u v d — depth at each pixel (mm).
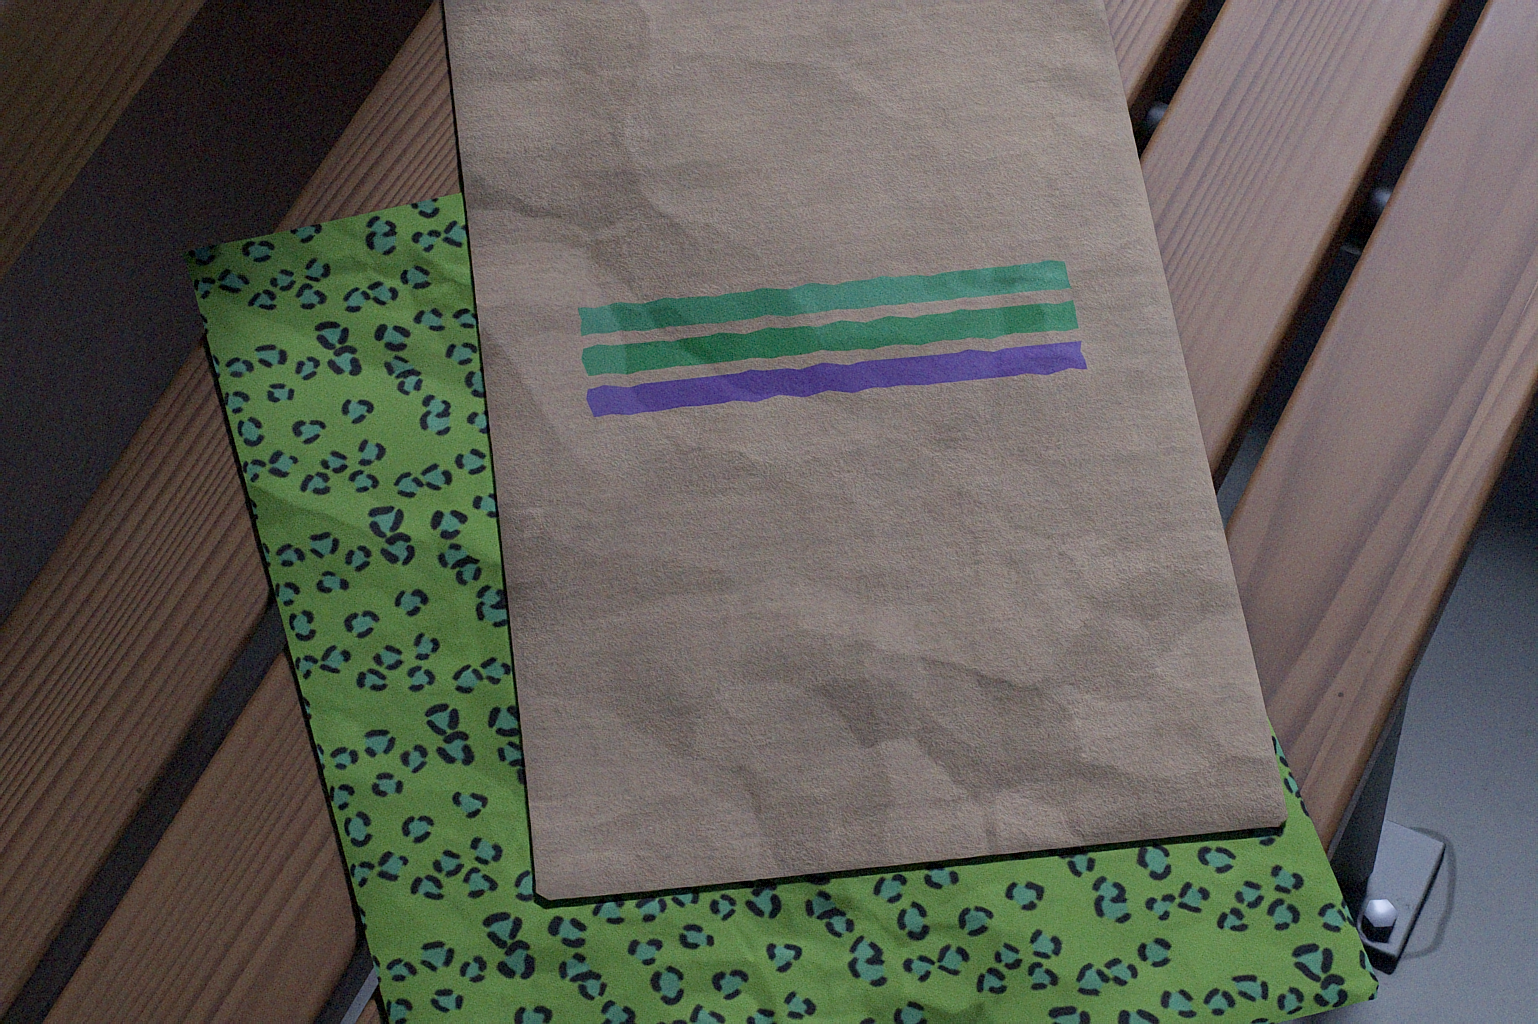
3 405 1350
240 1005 1118
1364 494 1218
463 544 1203
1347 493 1218
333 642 1182
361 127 1292
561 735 1163
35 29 1065
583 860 1139
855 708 1170
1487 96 1305
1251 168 1288
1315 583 1200
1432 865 1652
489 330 1244
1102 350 1244
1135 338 1247
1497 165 1289
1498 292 1261
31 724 1166
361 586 1193
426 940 1127
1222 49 1316
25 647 1181
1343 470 1223
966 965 1125
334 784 1155
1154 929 1132
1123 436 1225
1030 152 1286
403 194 1277
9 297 1323
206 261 1259
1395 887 1646
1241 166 1289
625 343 1243
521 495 1210
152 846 1640
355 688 1173
